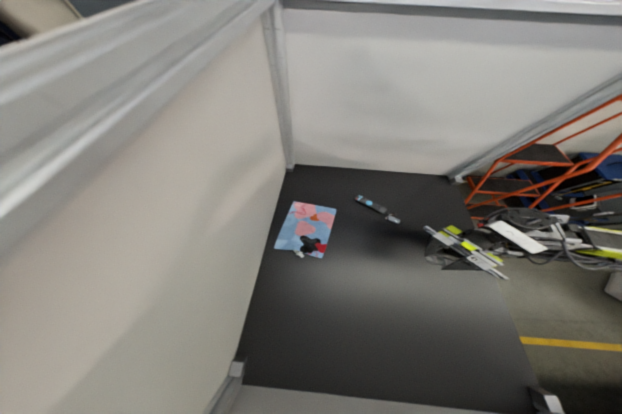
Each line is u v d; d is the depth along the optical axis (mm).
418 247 675
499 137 611
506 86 448
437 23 346
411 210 763
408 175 871
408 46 386
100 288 133
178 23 124
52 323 109
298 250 630
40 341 105
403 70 433
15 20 824
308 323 539
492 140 627
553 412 426
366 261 643
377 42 384
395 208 767
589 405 1029
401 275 620
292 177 848
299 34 382
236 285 422
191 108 196
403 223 729
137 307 166
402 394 461
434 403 454
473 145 659
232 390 403
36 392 107
